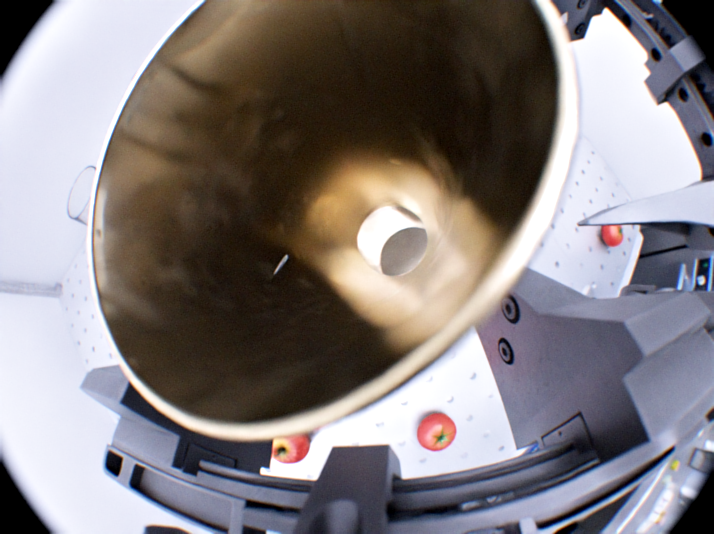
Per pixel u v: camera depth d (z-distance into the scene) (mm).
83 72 152
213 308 54
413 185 124
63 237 299
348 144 103
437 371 335
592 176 389
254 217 90
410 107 67
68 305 336
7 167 113
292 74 63
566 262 359
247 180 85
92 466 189
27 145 134
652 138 248
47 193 217
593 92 307
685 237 52
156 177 54
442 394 329
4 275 173
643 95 209
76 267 354
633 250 370
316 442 317
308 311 72
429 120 65
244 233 84
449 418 295
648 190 325
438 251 72
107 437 264
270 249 94
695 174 187
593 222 55
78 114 194
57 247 294
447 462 312
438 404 327
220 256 71
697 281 390
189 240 63
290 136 87
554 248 363
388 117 80
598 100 310
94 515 120
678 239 540
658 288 592
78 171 259
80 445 196
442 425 283
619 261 362
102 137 265
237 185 81
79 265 350
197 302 52
